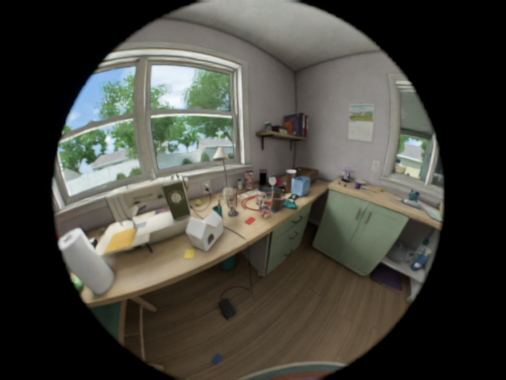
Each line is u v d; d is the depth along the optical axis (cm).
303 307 61.7
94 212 41.3
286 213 67.4
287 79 109.9
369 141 76.7
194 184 89.0
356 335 27.3
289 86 116.0
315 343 34.2
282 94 113.8
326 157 124.8
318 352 27.7
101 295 13.0
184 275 32.0
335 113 96.9
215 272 97.6
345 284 69.2
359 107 72.2
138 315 42.2
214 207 64.2
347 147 99.5
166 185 42.3
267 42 63.0
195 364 23.9
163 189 41.9
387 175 68.9
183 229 50.7
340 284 71.0
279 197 74.1
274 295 75.2
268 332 48.1
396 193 60.9
